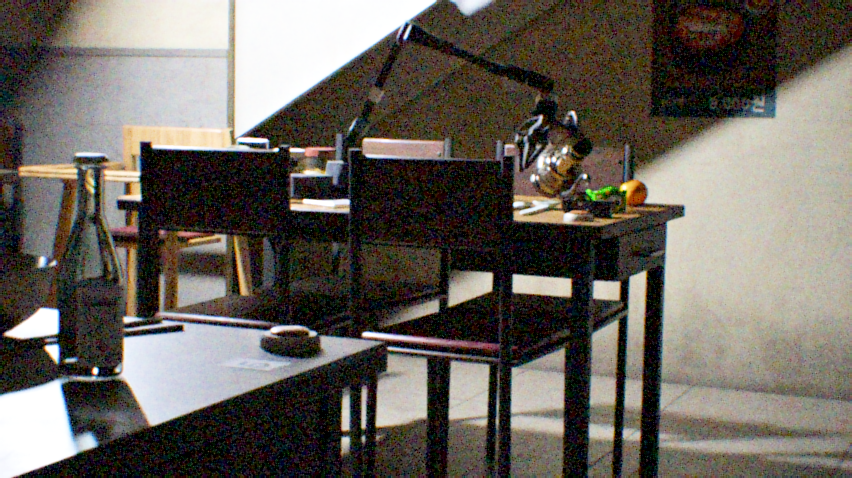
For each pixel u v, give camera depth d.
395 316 5.387
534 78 3.372
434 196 2.962
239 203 3.175
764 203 4.814
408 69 5.239
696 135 4.886
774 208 4.802
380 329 3.167
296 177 3.321
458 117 5.224
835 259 4.737
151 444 1.109
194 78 4.554
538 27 5.078
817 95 4.719
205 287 4.599
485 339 3.067
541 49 5.080
